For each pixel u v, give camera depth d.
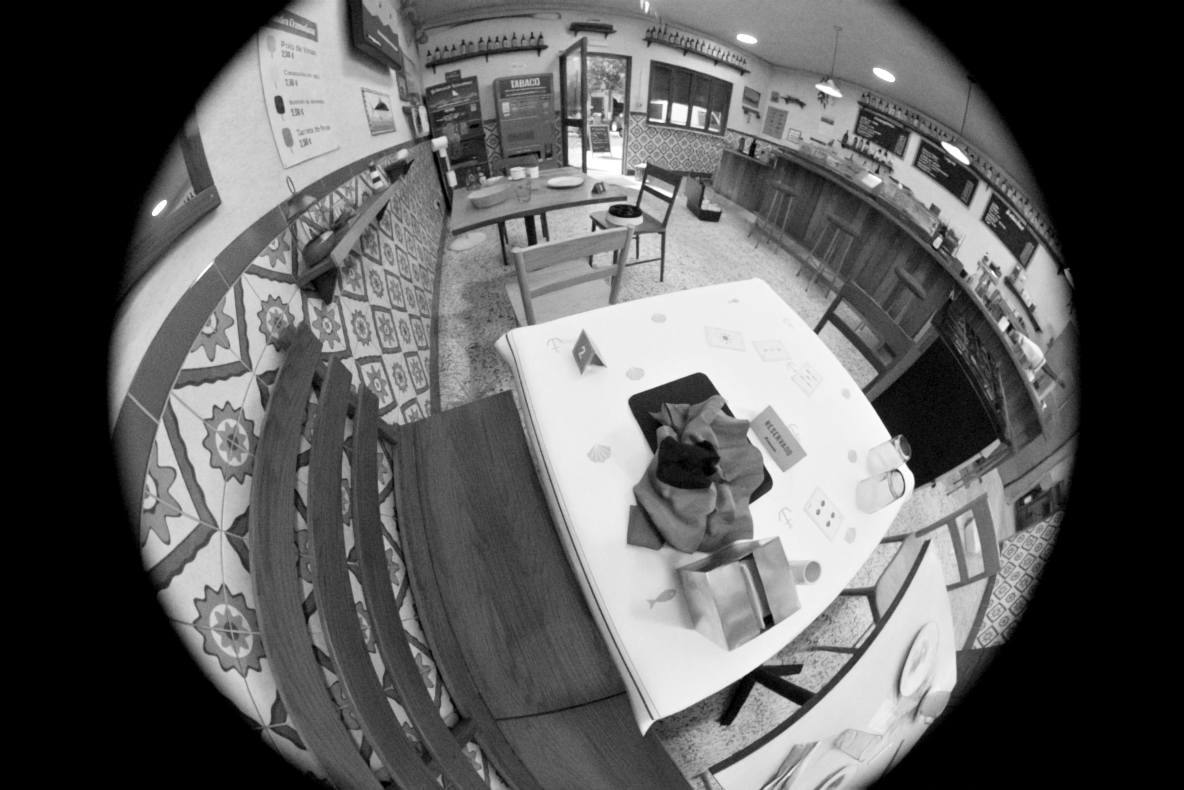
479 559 0.543
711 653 0.233
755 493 0.366
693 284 1.899
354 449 0.448
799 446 0.362
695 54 2.018
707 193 3.465
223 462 0.126
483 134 2.187
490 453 0.705
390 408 0.768
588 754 0.231
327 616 0.173
